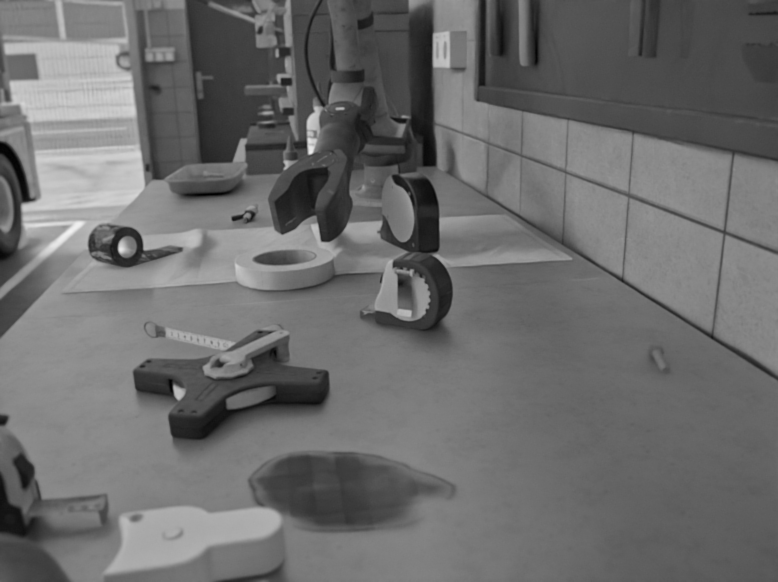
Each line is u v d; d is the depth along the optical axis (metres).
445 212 1.290
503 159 1.359
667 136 0.729
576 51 0.963
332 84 1.307
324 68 1.816
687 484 0.460
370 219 1.249
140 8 5.630
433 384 0.614
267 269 0.872
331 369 0.648
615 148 0.908
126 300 0.853
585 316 0.763
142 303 0.841
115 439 0.535
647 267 0.850
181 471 0.491
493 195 1.439
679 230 0.775
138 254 0.997
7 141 4.590
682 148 0.757
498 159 1.389
